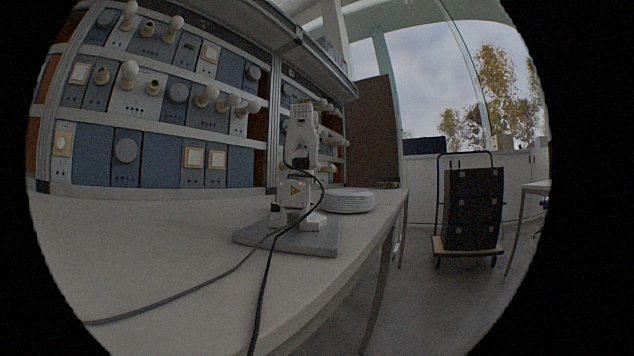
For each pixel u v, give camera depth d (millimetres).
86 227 158
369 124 2004
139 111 484
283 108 1069
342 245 238
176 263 155
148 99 507
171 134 574
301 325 106
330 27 3675
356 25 4949
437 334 406
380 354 435
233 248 220
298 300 118
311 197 851
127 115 450
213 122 721
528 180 1021
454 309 525
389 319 678
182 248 196
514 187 1269
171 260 158
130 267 118
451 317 474
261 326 86
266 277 147
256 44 896
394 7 3760
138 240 186
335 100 1660
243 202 639
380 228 310
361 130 2067
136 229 224
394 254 1424
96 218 211
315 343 591
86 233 141
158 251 172
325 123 1933
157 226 262
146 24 424
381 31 4714
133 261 131
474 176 973
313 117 401
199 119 671
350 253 208
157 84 505
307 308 113
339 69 1364
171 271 136
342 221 380
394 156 1789
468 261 981
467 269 871
